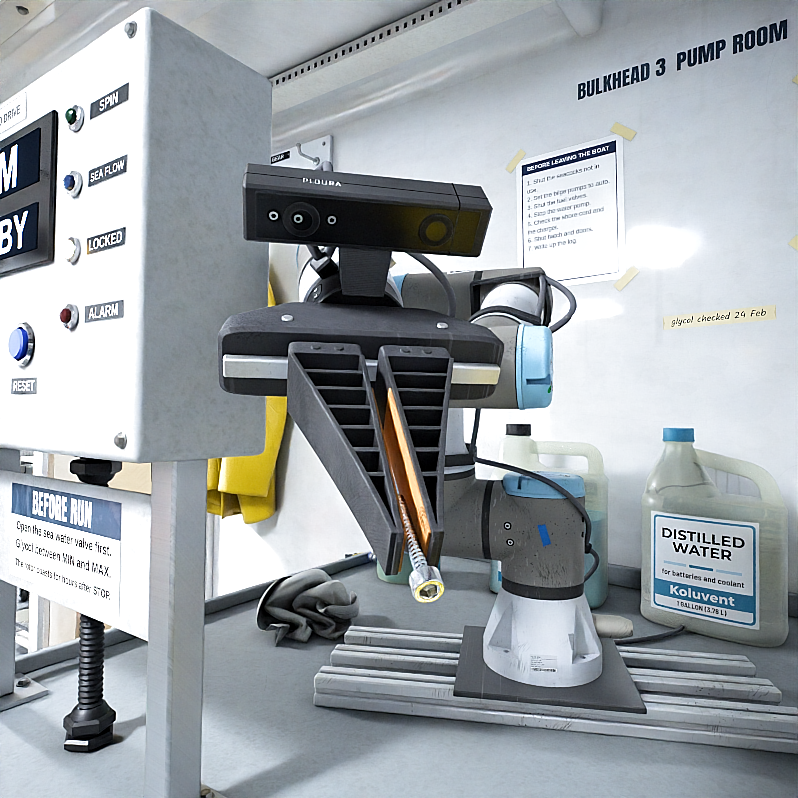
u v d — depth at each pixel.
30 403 0.461
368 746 0.548
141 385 0.380
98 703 0.546
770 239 0.962
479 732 0.575
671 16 1.059
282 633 0.783
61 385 0.433
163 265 0.392
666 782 0.501
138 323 0.380
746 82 0.988
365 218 0.295
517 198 1.222
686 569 0.847
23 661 0.684
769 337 0.959
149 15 0.385
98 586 0.488
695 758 0.536
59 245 0.441
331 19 1.176
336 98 1.471
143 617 0.450
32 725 0.576
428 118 1.357
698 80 1.031
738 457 0.980
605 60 1.125
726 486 0.989
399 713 0.606
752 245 0.976
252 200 0.281
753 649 0.787
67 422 0.426
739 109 0.993
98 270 0.407
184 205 0.405
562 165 1.168
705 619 0.830
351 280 0.313
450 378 0.267
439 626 0.855
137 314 0.380
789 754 0.545
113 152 0.400
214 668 0.708
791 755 0.543
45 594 0.541
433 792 0.484
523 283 0.592
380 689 0.610
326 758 0.529
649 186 1.073
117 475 2.642
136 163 0.383
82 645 0.543
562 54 1.175
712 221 1.012
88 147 0.420
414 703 0.605
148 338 0.383
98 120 0.413
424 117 1.363
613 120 1.114
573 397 1.143
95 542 0.492
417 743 0.554
